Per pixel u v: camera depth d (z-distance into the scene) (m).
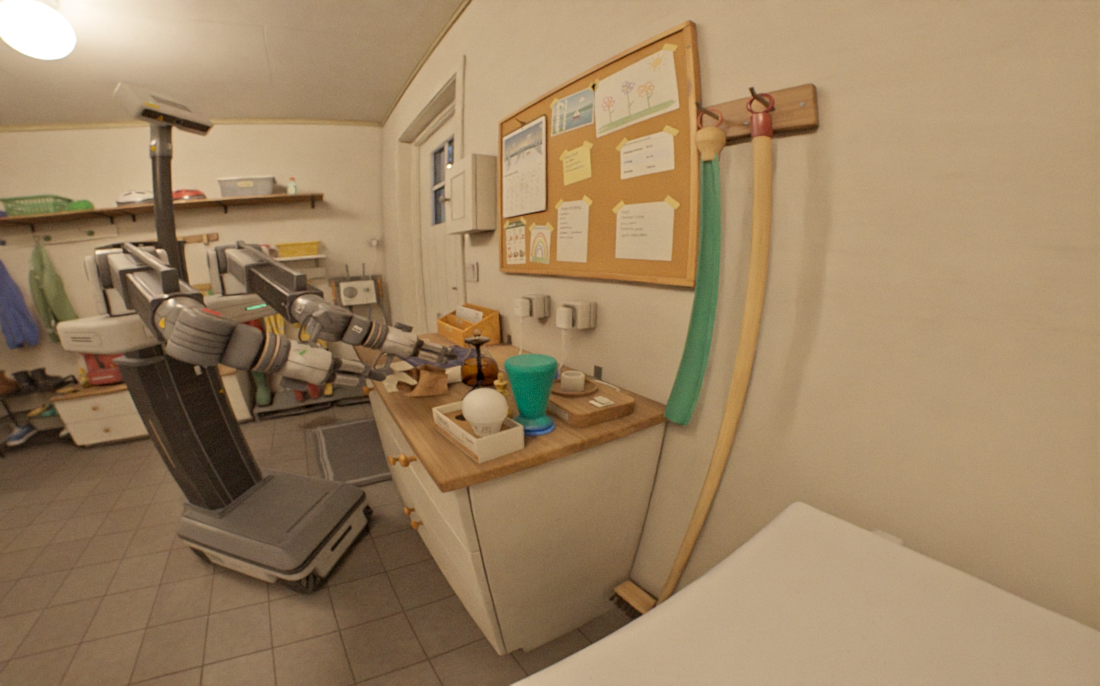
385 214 2.380
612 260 0.689
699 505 0.557
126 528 0.958
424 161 1.857
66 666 0.426
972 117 0.207
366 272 2.543
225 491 0.943
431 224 1.916
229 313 0.790
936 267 0.285
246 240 2.010
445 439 0.536
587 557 0.692
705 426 0.602
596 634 0.804
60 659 0.436
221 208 1.846
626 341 0.724
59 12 0.514
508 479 0.499
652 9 0.437
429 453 0.494
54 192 1.213
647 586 0.807
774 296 0.460
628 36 0.499
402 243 2.103
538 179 0.806
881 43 0.237
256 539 0.834
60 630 0.504
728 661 0.188
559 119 0.703
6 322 1.151
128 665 0.483
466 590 0.690
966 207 0.244
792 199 0.400
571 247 0.779
